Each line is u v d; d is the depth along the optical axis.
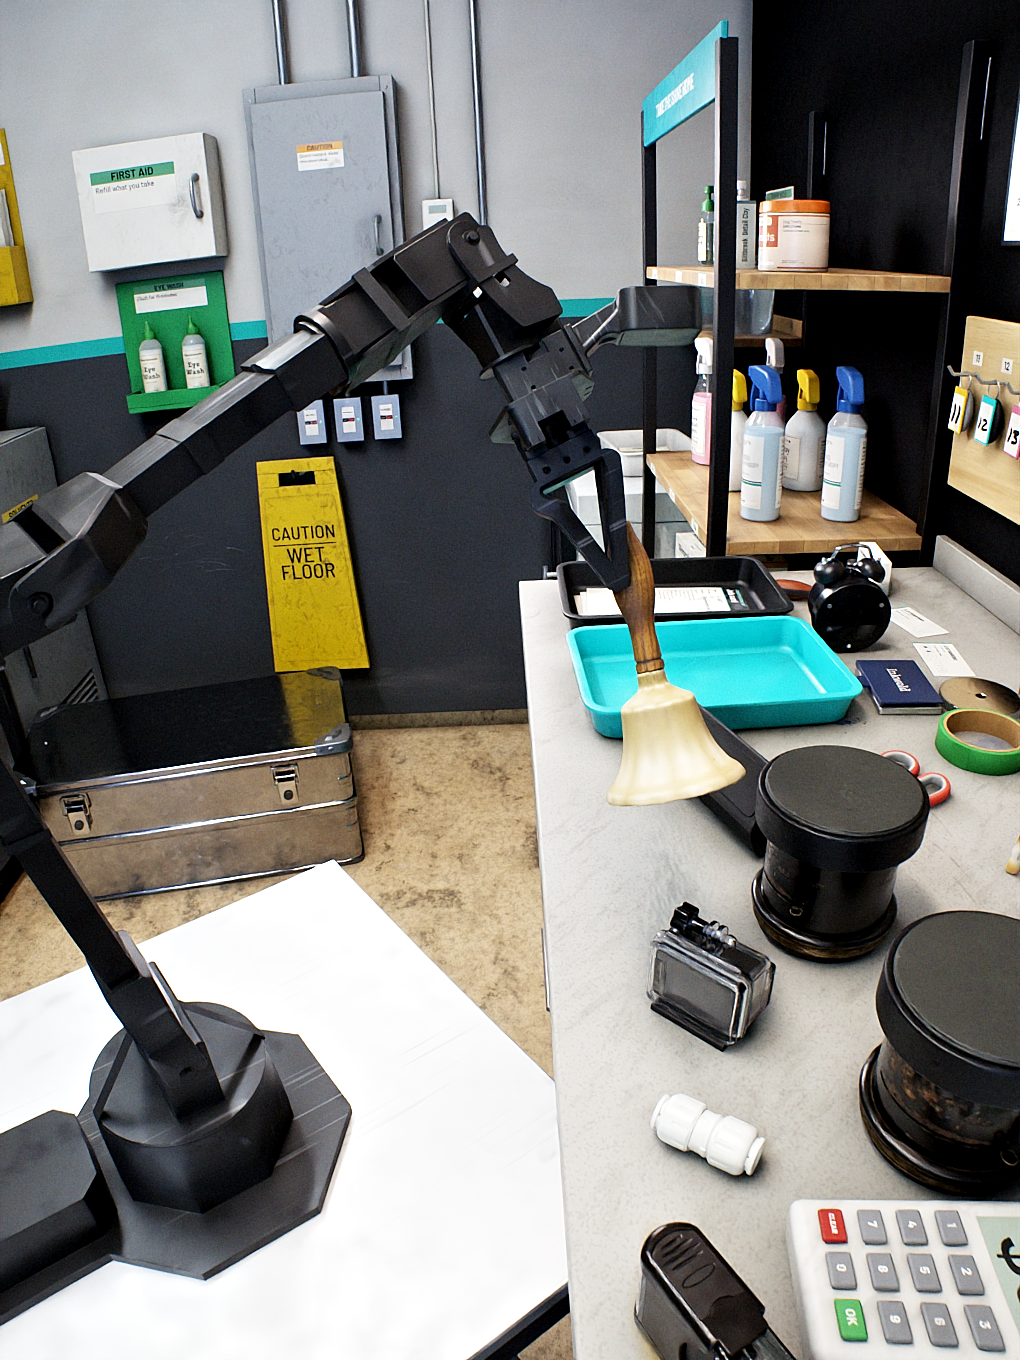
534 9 1.846
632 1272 0.388
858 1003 0.534
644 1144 0.455
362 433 2.260
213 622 2.549
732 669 0.970
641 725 0.492
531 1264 0.492
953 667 0.948
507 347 0.481
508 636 2.562
